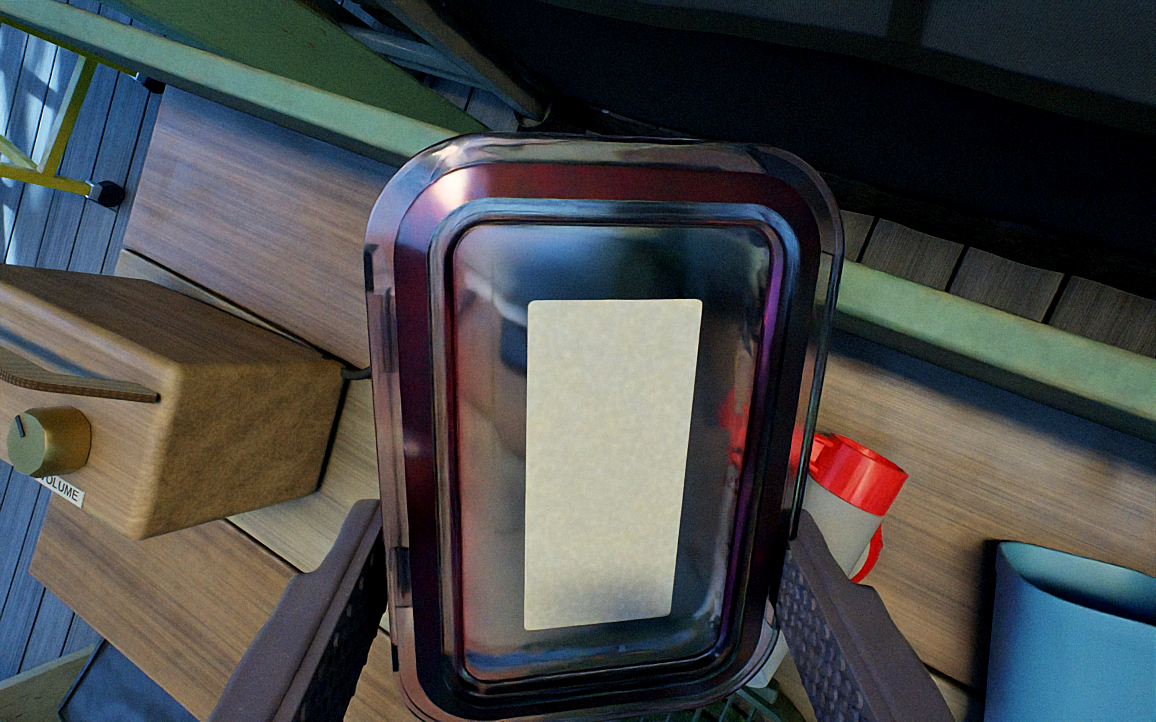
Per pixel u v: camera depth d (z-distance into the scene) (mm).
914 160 820
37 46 1959
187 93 487
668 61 789
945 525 296
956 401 295
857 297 192
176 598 485
